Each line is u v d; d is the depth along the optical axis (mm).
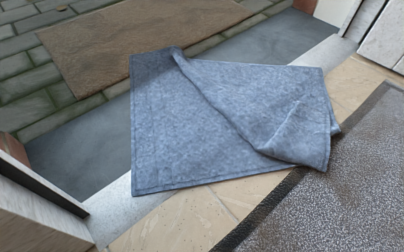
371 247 364
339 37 724
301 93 574
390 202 407
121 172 454
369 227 382
